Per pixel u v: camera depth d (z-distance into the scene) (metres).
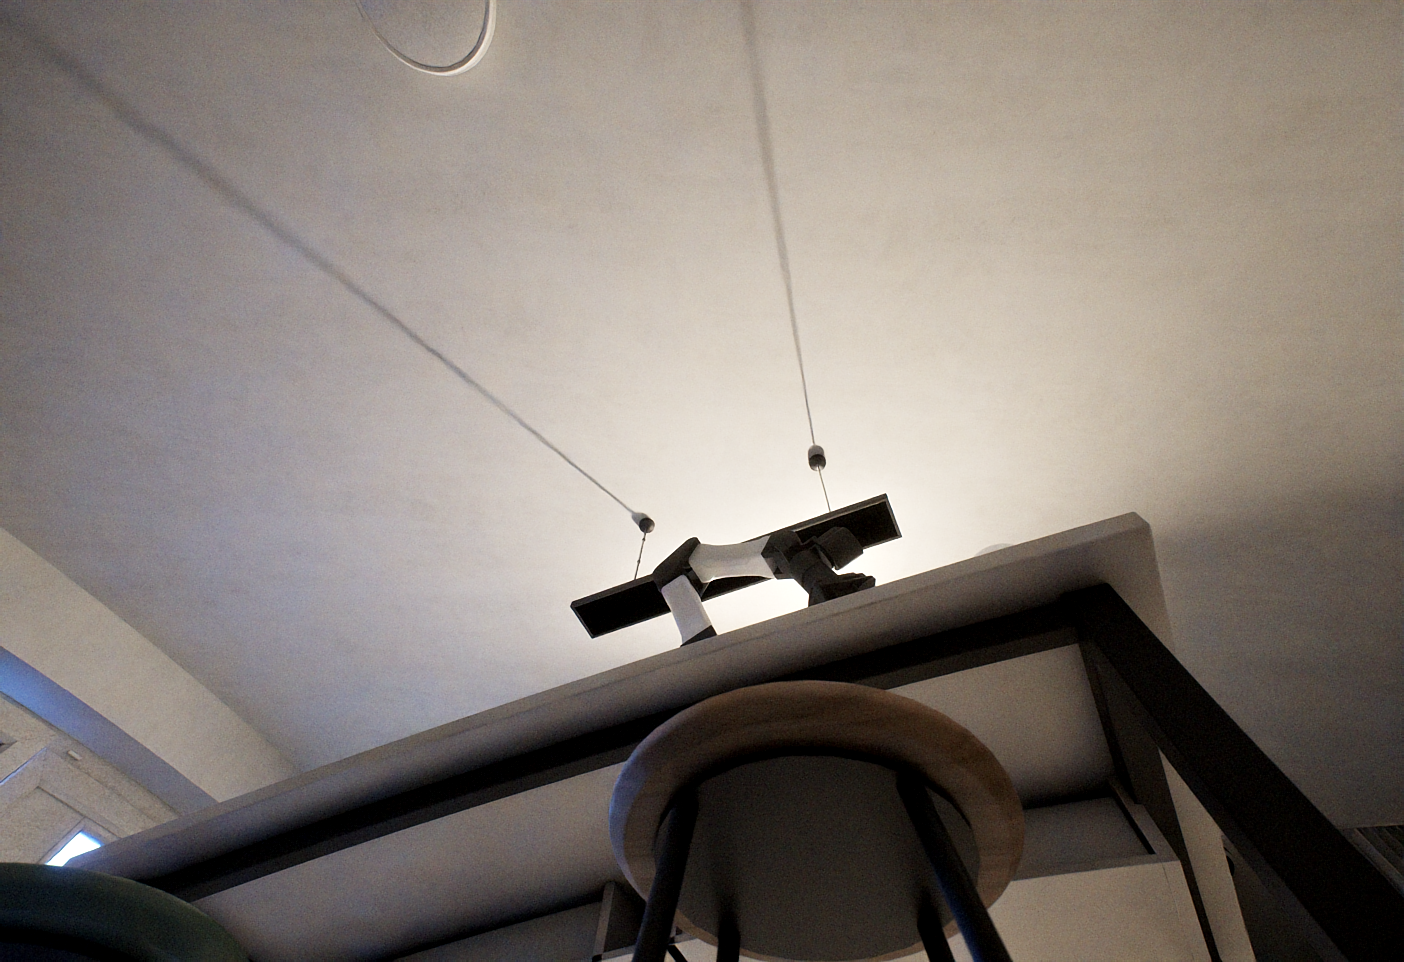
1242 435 2.512
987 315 2.330
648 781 0.487
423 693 3.395
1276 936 3.907
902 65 1.994
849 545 1.058
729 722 0.459
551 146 2.135
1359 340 2.338
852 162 2.116
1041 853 0.852
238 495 2.848
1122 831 0.840
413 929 1.140
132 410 2.675
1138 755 0.805
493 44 2.018
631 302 2.361
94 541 2.993
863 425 2.554
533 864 1.048
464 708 3.438
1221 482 2.607
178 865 1.063
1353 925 0.456
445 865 1.056
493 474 2.741
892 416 2.530
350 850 1.043
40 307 2.496
